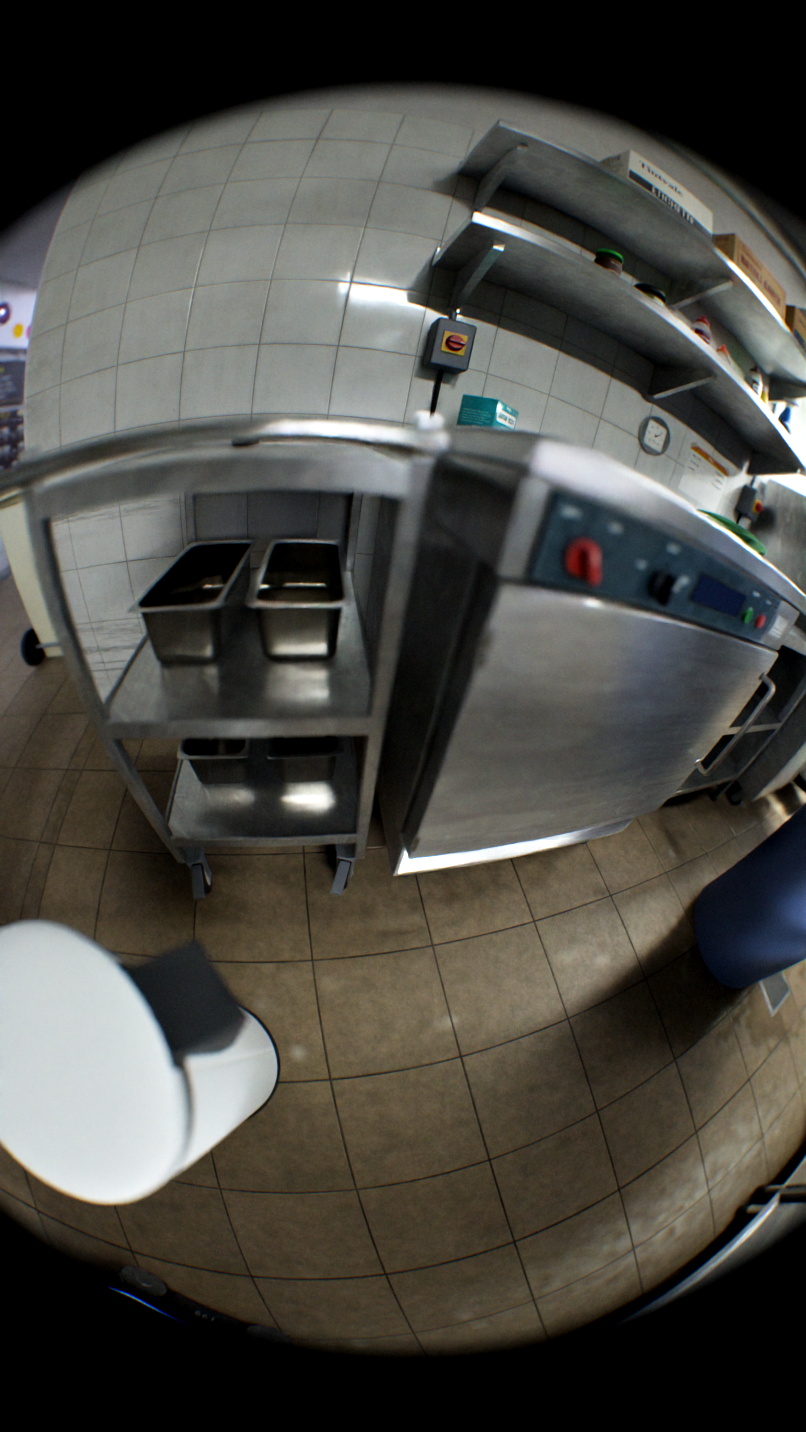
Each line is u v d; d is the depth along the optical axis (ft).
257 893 2.745
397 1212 0.916
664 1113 1.407
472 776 1.751
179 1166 0.357
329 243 1.140
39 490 0.661
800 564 2.866
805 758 3.807
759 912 2.114
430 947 2.673
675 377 1.909
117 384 1.546
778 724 3.297
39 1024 0.433
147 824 2.922
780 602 1.355
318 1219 0.781
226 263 1.060
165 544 2.762
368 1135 1.442
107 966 0.696
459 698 1.437
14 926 0.624
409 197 0.798
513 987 2.466
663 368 1.982
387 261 1.365
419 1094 1.743
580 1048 2.040
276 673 1.908
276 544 2.417
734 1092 1.330
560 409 2.543
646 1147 1.170
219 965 2.214
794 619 1.517
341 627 2.364
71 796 2.847
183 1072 0.601
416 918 2.850
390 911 2.863
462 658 1.398
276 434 0.690
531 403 2.495
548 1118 1.573
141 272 0.795
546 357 2.146
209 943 2.321
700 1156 0.874
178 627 1.647
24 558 2.976
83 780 3.025
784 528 2.965
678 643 1.409
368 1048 1.982
